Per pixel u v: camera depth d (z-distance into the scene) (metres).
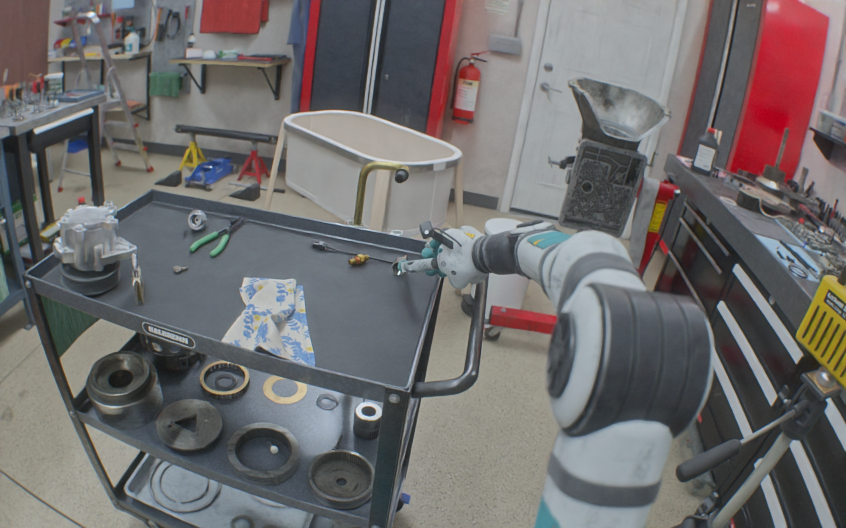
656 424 0.266
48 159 2.999
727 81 2.395
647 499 0.267
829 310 0.493
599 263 0.370
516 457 1.615
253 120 3.612
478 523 1.355
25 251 1.835
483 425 1.739
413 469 1.520
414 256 1.009
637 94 2.111
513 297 2.280
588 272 0.367
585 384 0.271
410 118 2.970
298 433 0.970
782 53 1.962
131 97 3.658
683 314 0.283
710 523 0.667
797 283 1.106
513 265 0.709
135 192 3.094
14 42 2.248
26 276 0.674
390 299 0.857
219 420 0.920
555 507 0.293
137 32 3.359
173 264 0.847
